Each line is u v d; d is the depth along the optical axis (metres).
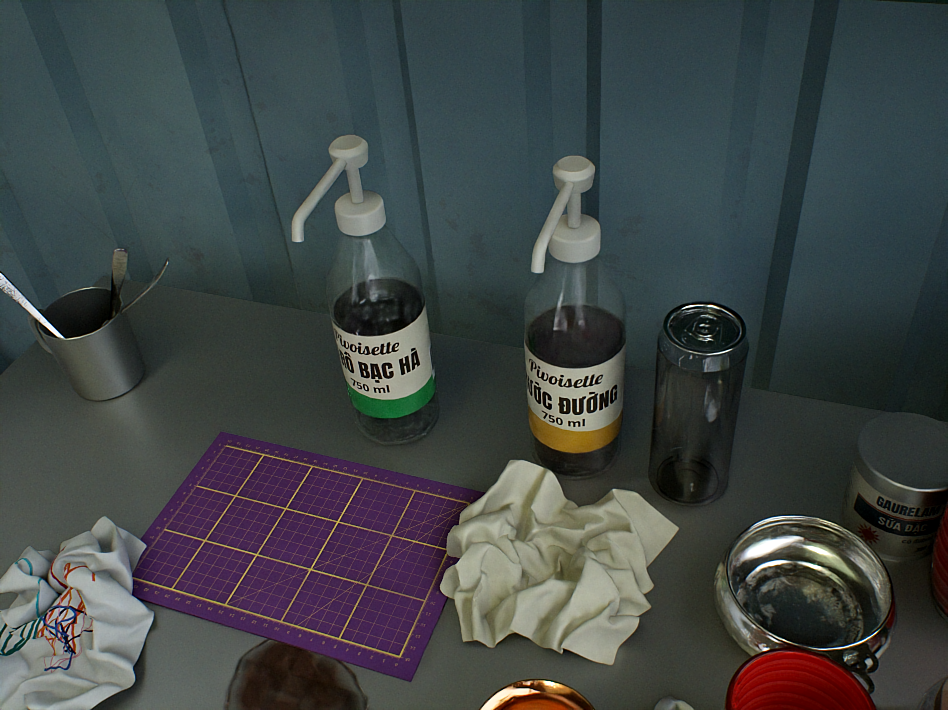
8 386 0.960
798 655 0.568
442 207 0.996
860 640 0.628
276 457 0.853
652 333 1.012
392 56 0.923
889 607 0.645
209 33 0.978
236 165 1.083
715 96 0.815
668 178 0.883
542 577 0.737
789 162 0.853
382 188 1.028
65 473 0.863
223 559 0.772
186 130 1.048
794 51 0.789
